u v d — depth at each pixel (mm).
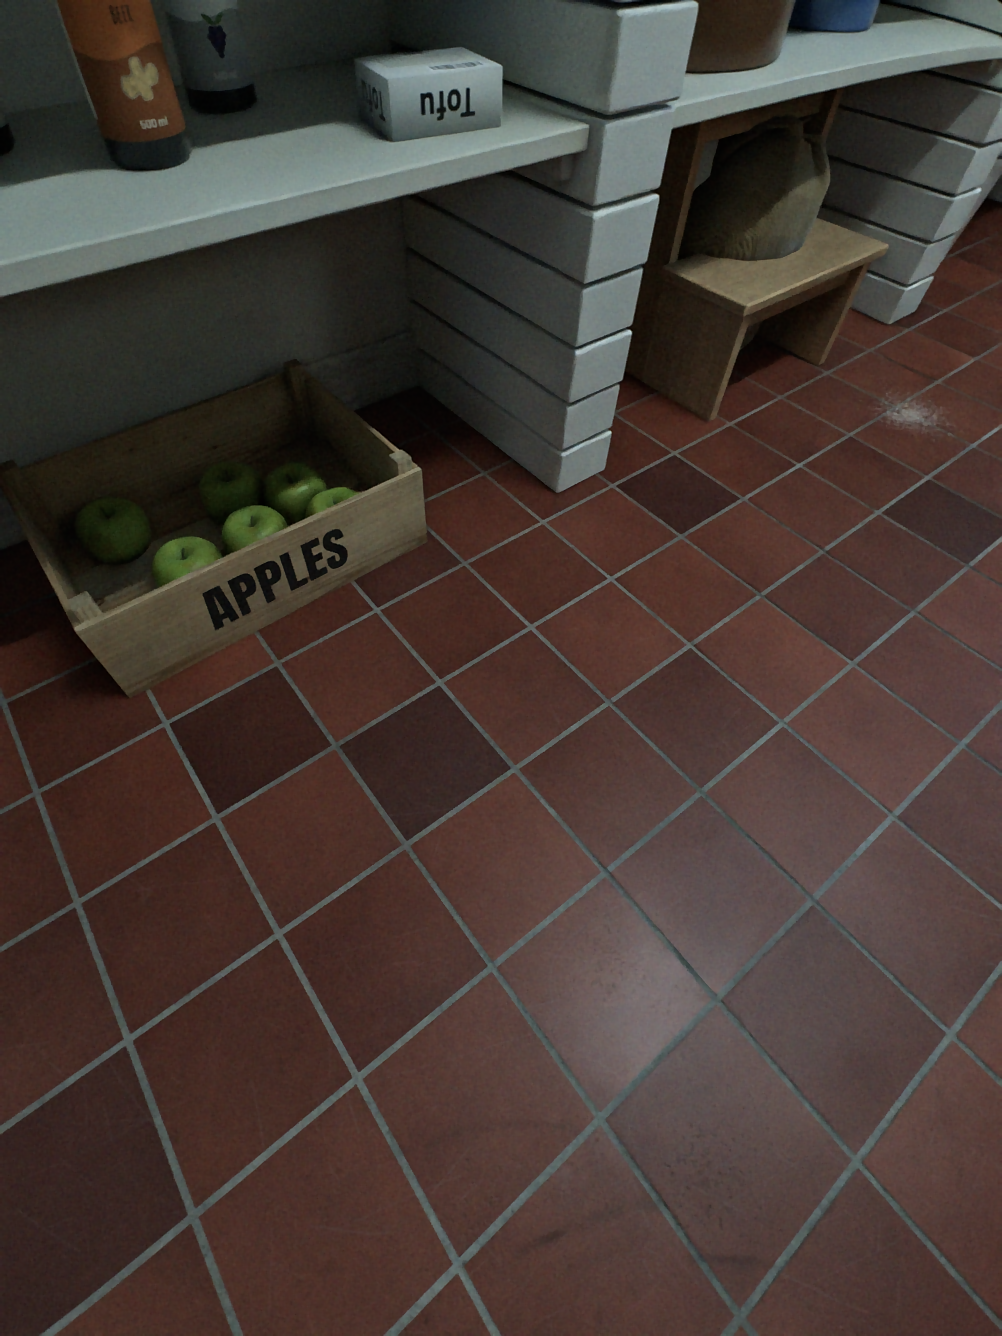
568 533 952
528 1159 512
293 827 676
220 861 653
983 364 1262
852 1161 515
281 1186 500
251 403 963
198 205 496
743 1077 547
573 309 781
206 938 609
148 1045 556
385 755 728
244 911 624
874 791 708
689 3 596
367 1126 523
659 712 767
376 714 760
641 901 634
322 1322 456
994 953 609
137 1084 539
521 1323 457
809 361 1261
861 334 1329
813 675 802
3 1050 552
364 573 893
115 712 758
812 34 919
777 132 985
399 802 694
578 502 997
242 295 905
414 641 827
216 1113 527
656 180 713
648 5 581
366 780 709
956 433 1120
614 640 831
